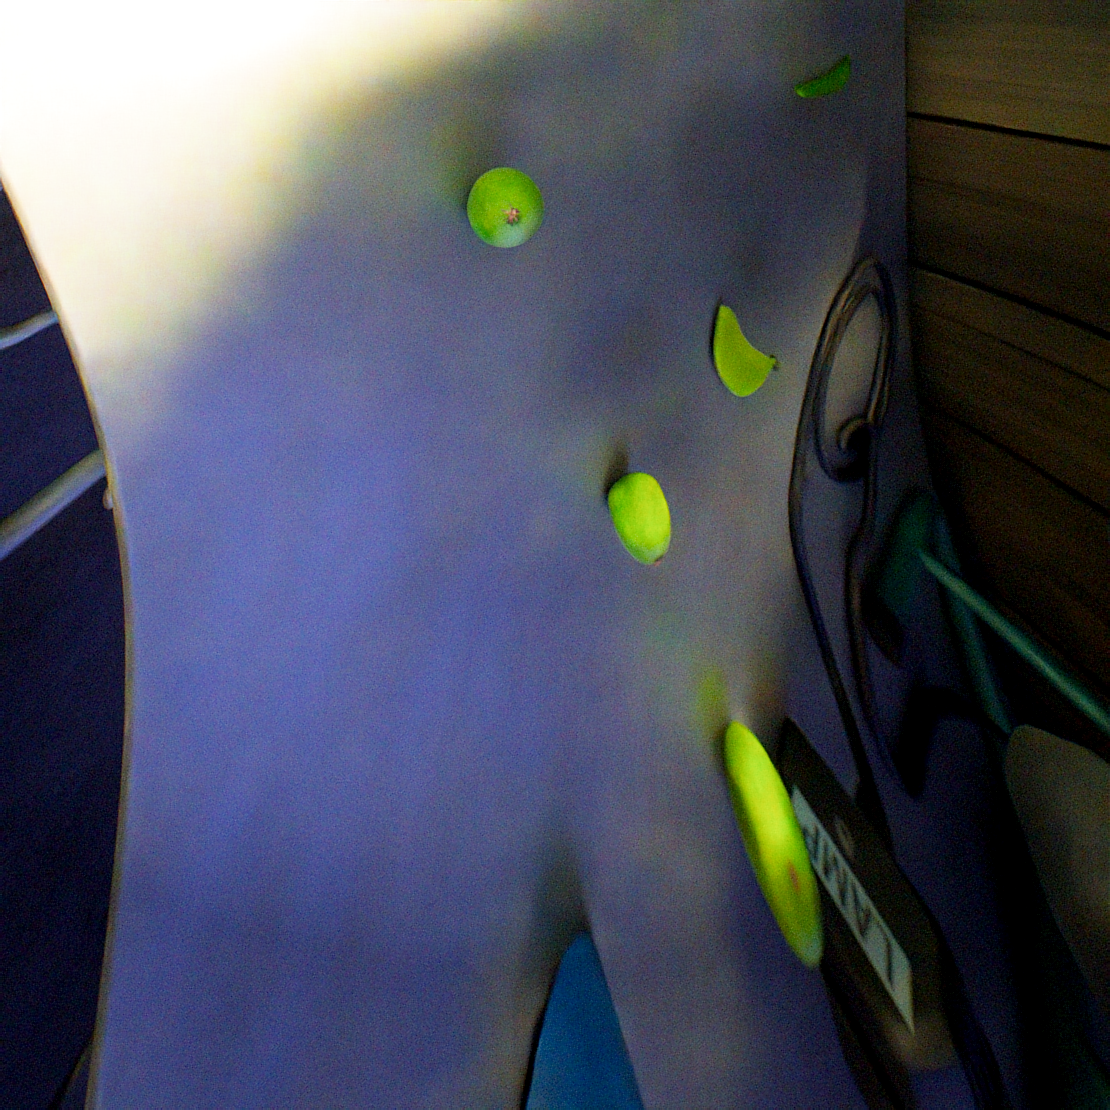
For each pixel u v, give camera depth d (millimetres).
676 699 340
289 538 191
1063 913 86
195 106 163
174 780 182
